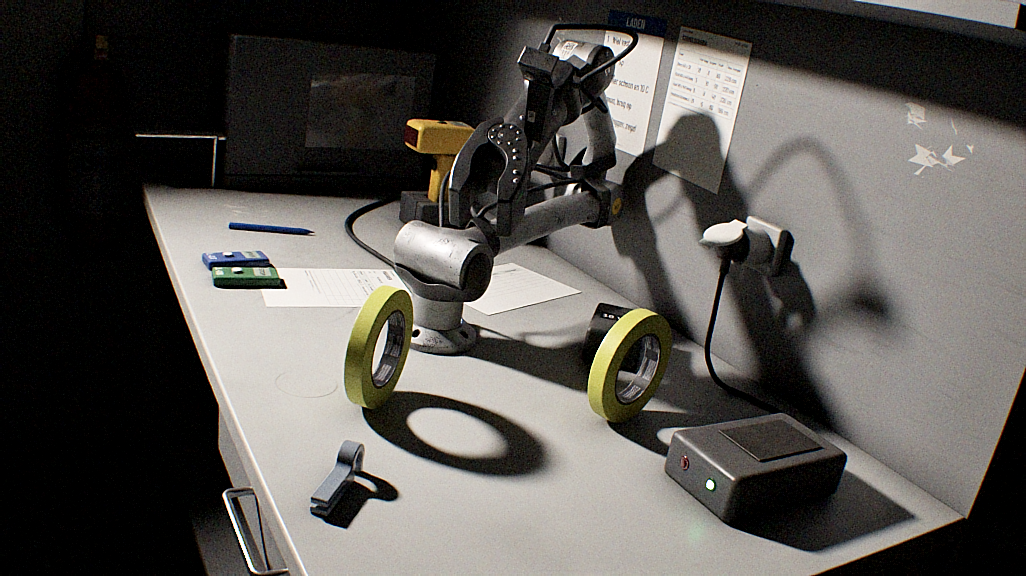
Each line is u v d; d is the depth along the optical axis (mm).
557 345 1102
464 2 1779
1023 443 1702
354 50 1588
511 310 1198
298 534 649
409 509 708
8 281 2101
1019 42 677
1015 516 1754
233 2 2138
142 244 1835
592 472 812
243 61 1496
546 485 778
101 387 2332
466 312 1164
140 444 2389
